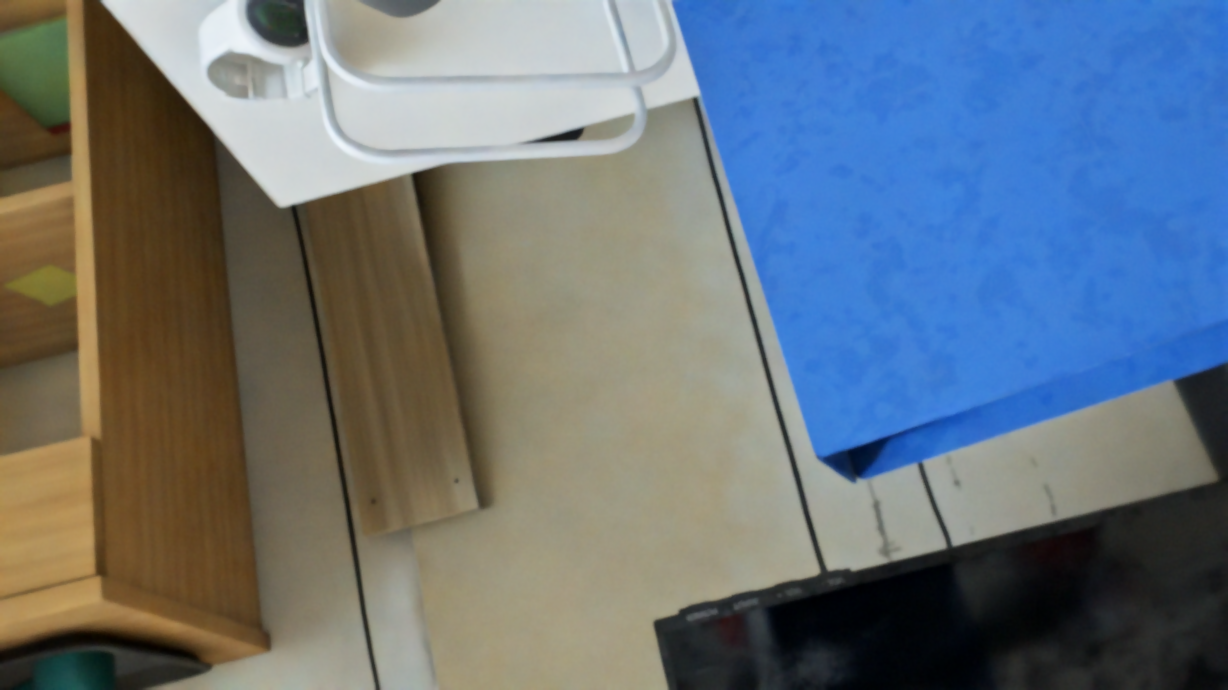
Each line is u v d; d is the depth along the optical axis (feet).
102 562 3.528
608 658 4.473
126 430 3.913
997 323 1.653
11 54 4.916
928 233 1.737
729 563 4.554
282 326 5.298
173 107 5.220
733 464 4.688
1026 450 4.599
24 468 3.633
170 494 4.137
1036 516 4.508
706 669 3.249
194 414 4.550
